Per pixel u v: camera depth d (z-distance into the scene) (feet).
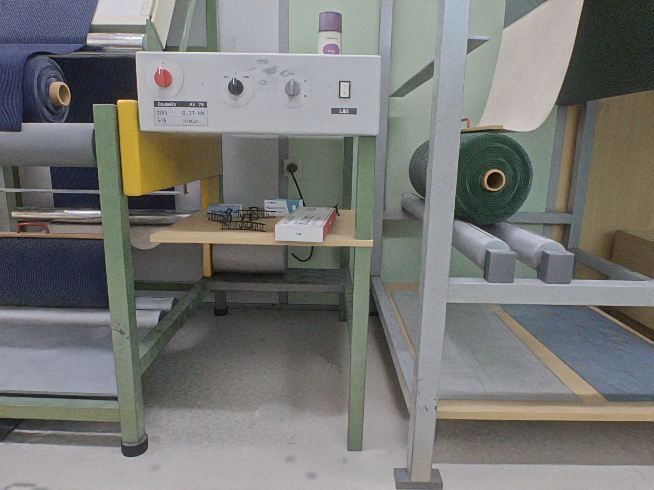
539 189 5.985
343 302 5.932
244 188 6.010
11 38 3.577
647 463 3.323
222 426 3.696
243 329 5.668
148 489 2.990
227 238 3.064
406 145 5.875
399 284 5.943
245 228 3.312
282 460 3.309
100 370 3.565
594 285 2.732
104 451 3.350
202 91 2.797
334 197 6.028
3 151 2.875
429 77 3.970
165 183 3.394
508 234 3.289
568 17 3.362
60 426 3.630
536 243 2.883
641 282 2.813
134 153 2.882
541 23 3.826
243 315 6.135
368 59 2.750
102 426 3.649
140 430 3.324
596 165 5.911
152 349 3.539
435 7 5.513
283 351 5.084
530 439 3.599
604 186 5.970
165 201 5.821
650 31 3.505
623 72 4.069
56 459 3.246
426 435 2.946
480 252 2.846
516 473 3.212
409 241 6.150
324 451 3.418
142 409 3.357
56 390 3.370
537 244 2.865
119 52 3.622
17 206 5.828
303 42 5.612
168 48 5.392
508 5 4.586
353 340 3.227
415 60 5.649
